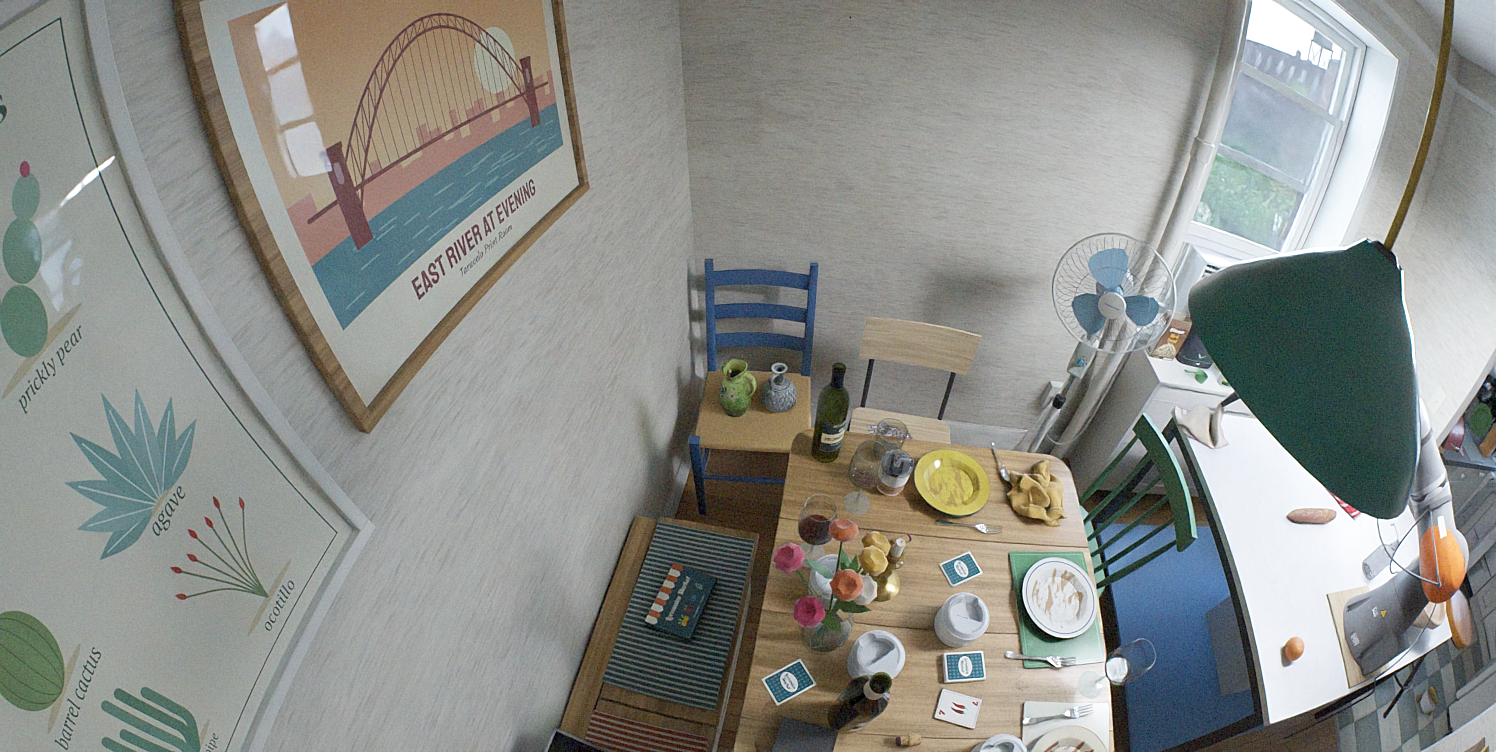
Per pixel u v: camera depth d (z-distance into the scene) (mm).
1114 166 1264
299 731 352
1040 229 1488
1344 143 896
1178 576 1403
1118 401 1756
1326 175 1032
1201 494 1059
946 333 1561
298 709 359
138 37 140
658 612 1228
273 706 312
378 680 500
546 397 937
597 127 963
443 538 656
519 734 868
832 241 1712
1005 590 991
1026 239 1527
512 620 856
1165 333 1468
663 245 1502
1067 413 1983
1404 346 144
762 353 2124
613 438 1305
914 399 2122
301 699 367
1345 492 169
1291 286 228
